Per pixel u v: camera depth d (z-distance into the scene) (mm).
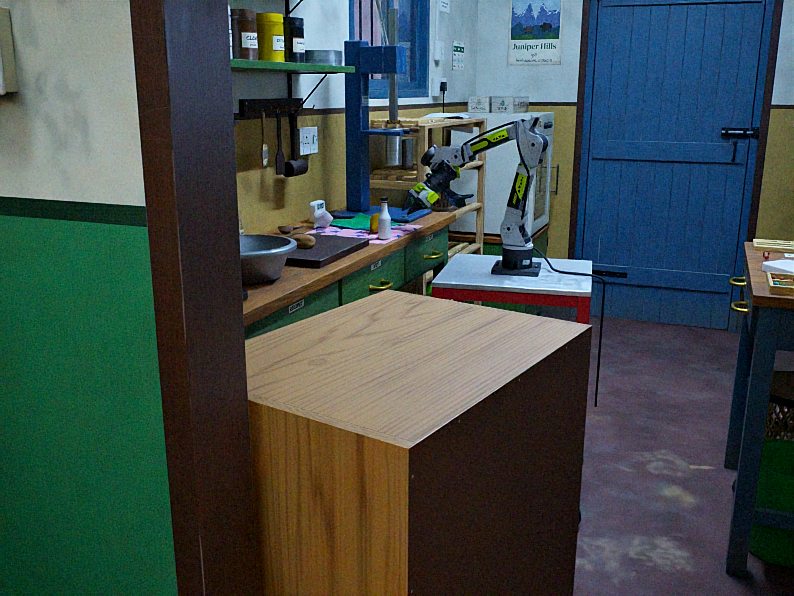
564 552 1453
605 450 2859
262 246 1939
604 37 4149
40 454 957
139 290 835
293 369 1169
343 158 2941
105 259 843
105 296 855
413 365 1188
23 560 1019
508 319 1426
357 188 2748
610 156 4270
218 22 818
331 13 2736
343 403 1044
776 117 3922
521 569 1279
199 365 847
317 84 2474
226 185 861
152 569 931
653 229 4292
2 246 896
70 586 996
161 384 848
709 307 4280
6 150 858
